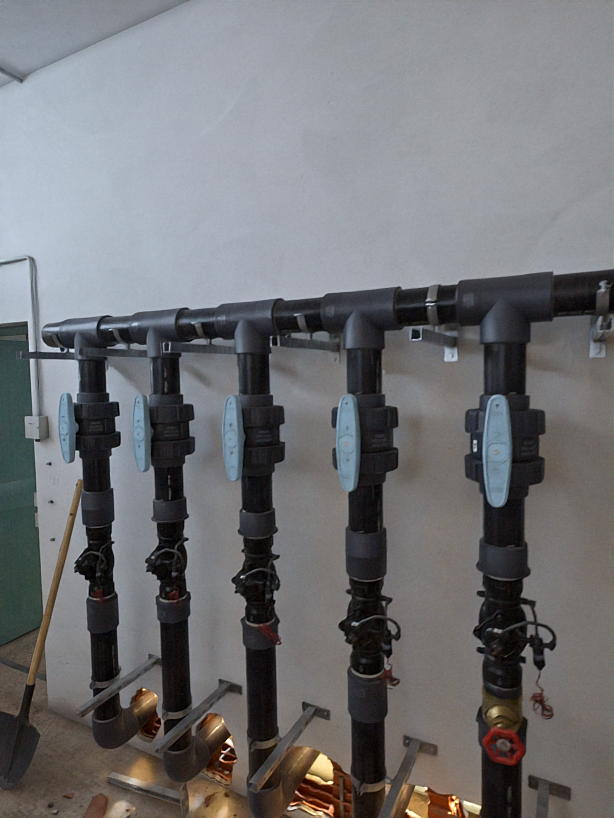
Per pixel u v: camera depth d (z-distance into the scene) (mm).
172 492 1949
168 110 2128
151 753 2430
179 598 1986
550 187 1492
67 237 2465
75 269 2454
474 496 1651
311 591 1960
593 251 1452
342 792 2019
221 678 2198
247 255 1994
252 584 1726
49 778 2297
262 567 1776
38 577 3669
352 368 1548
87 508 2133
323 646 1951
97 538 2157
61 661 2704
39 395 2643
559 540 1543
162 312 1900
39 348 2618
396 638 1496
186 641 2018
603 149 1425
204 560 2198
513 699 1410
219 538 2152
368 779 1617
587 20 1422
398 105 1682
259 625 1703
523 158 1520
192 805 2139
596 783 1539
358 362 1535
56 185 2477
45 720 2687
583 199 1455
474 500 1652
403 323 1492
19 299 2667
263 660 1790
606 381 1458
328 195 1819
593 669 1523
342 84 1767
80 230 2420
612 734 1511
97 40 2273
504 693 1406
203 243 2089
